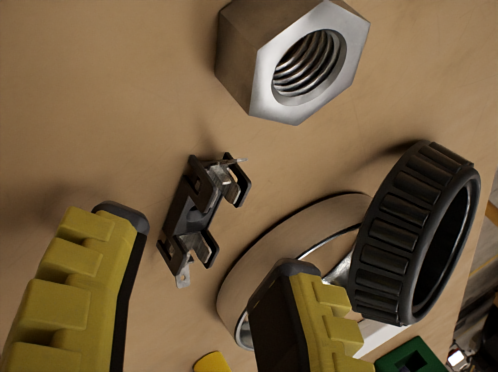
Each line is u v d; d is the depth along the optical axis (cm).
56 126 11.7
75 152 12.5
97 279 10.9
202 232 16.7
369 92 17.2
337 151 18.7
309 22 11.1
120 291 11.1
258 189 17.7
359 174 20.8
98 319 10.2
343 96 16.6
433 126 21.2
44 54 10.4
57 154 12.3
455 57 18.4
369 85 16.9
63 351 9.3
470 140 24.1
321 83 13.0
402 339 46.5
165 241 16.5
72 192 13.4
